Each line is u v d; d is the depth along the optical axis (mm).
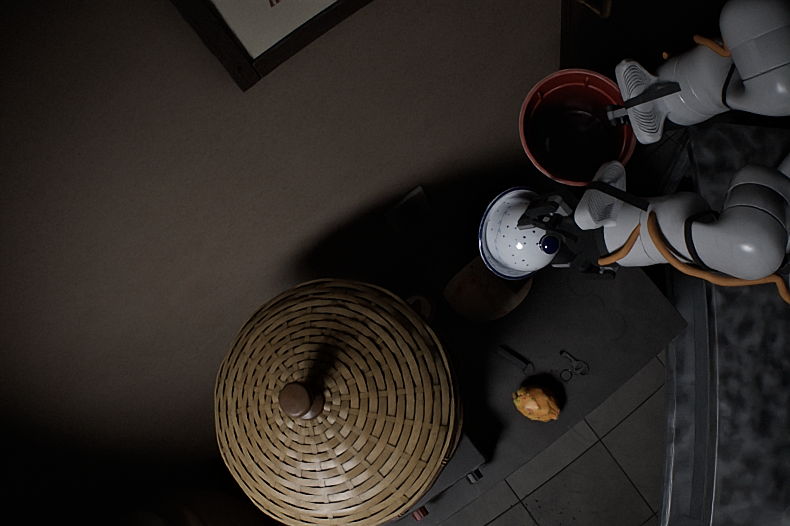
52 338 615
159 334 778
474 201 1093
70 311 603
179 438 1162
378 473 569
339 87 601
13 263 480
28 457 795
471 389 1007
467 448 878
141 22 380
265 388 618
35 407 700
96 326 661
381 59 602
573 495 1334
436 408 589
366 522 571
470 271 979
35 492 917
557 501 1341
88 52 368
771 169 345
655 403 1349
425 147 818
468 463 869
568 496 1337
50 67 353
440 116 772
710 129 1027
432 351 617
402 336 622
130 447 1036
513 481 1394
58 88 374
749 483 788
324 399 585
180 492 1218
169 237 626
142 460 1134
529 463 1399
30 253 488
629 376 930
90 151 450
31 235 472
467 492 945
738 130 1006
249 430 620
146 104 454
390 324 631
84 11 336
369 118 681
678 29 1027
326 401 586
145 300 691
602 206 483
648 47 1015
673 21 979
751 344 870
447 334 1054
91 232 531
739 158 987
